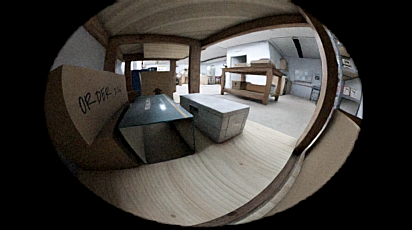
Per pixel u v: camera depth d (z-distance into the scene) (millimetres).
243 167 156
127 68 848
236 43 3085
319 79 2049
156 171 136
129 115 154
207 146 248
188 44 560
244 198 62
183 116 165
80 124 53
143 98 319
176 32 424
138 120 137
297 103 1565
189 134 209
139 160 159
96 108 105
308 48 1364
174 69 1192
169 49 654
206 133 304
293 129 546
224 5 131
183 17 242
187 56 952
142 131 286
